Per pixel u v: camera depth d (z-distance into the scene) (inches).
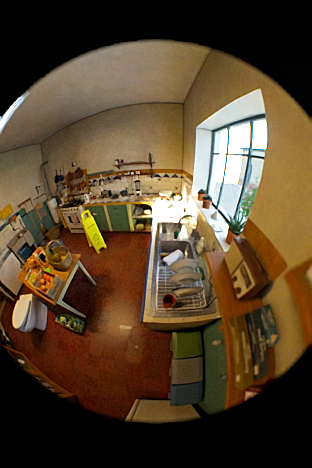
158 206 81.91
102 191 100.12
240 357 4.96
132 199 95.57
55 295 29.79
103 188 104.98
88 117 57.32
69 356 22.20
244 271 13.04
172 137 74.41
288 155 5.77
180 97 42.87
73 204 99.57
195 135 46.31
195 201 60.93
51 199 98.63
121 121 64.91
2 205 33.96
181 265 30.40
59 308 45.96
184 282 29.70
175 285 33.44
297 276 3.31
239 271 14.37
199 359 21.18
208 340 25.92
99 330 41.74
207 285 32.20
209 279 34.06
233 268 16.33
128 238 107.47
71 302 52.14
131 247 97.45
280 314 6.55
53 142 65.37
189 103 40.89
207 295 29.43
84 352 28.13
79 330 36.15
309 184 3.71
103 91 27.35
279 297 8.23
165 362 29.65
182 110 57.17
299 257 6.28
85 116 54.64
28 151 47.62
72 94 17.79
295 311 3.98
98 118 60.08
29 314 22.45
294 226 7.60
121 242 102.74
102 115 58.66
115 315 50.83
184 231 61.71
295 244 7.31
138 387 16.17
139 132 72.41
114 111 57.58
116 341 38.19
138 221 122.84
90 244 93.78
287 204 8.67
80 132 66.18
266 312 8.57
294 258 7.20
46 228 104.19
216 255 21.93
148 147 81.01
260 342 5.32
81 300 55.02
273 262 11.46
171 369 19.31
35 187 77.07
